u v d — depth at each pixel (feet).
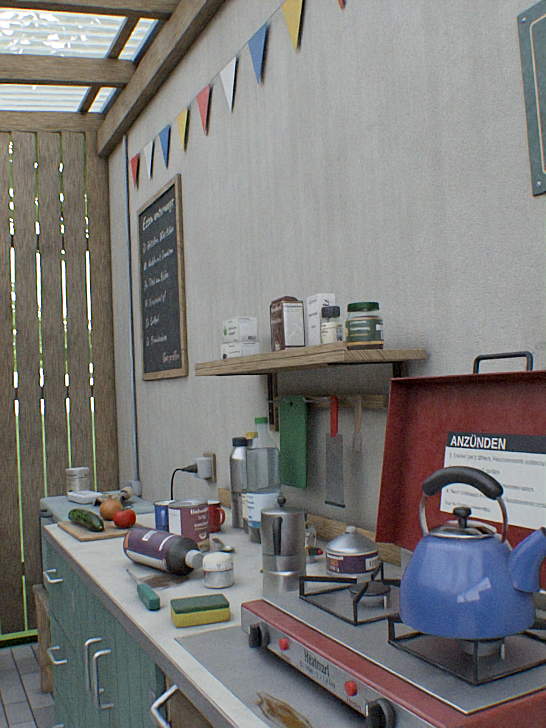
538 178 3.769
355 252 5.436
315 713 2.700
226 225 7.720
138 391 11.068
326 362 4.542
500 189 4.045
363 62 5.262
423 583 2.661
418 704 2.326
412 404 4.078
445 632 2.566
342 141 5.560
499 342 4.089
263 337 6.945
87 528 6.600
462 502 3.578
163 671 3.674
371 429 5.299
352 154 5.436
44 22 9.345
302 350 4.817
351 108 5.429
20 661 10.756
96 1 8.249
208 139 8.148
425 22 4.595
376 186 5.160
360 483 5.449
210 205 8.134
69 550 5.846
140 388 10.960
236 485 6.525
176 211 9.060
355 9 5.336
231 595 4.372
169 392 9.658
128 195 11.360
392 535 4.018
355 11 5.337
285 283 6.498
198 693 2.987
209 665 3.237
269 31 6.667
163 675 3.673
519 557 2.606
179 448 9.335
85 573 5.137
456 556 2.635
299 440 5.925
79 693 5.660
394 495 4.038
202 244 8.393
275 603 3.496
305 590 3.700
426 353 4.695
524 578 2.586
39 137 12.032
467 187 4.294
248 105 7.135
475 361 3.551
